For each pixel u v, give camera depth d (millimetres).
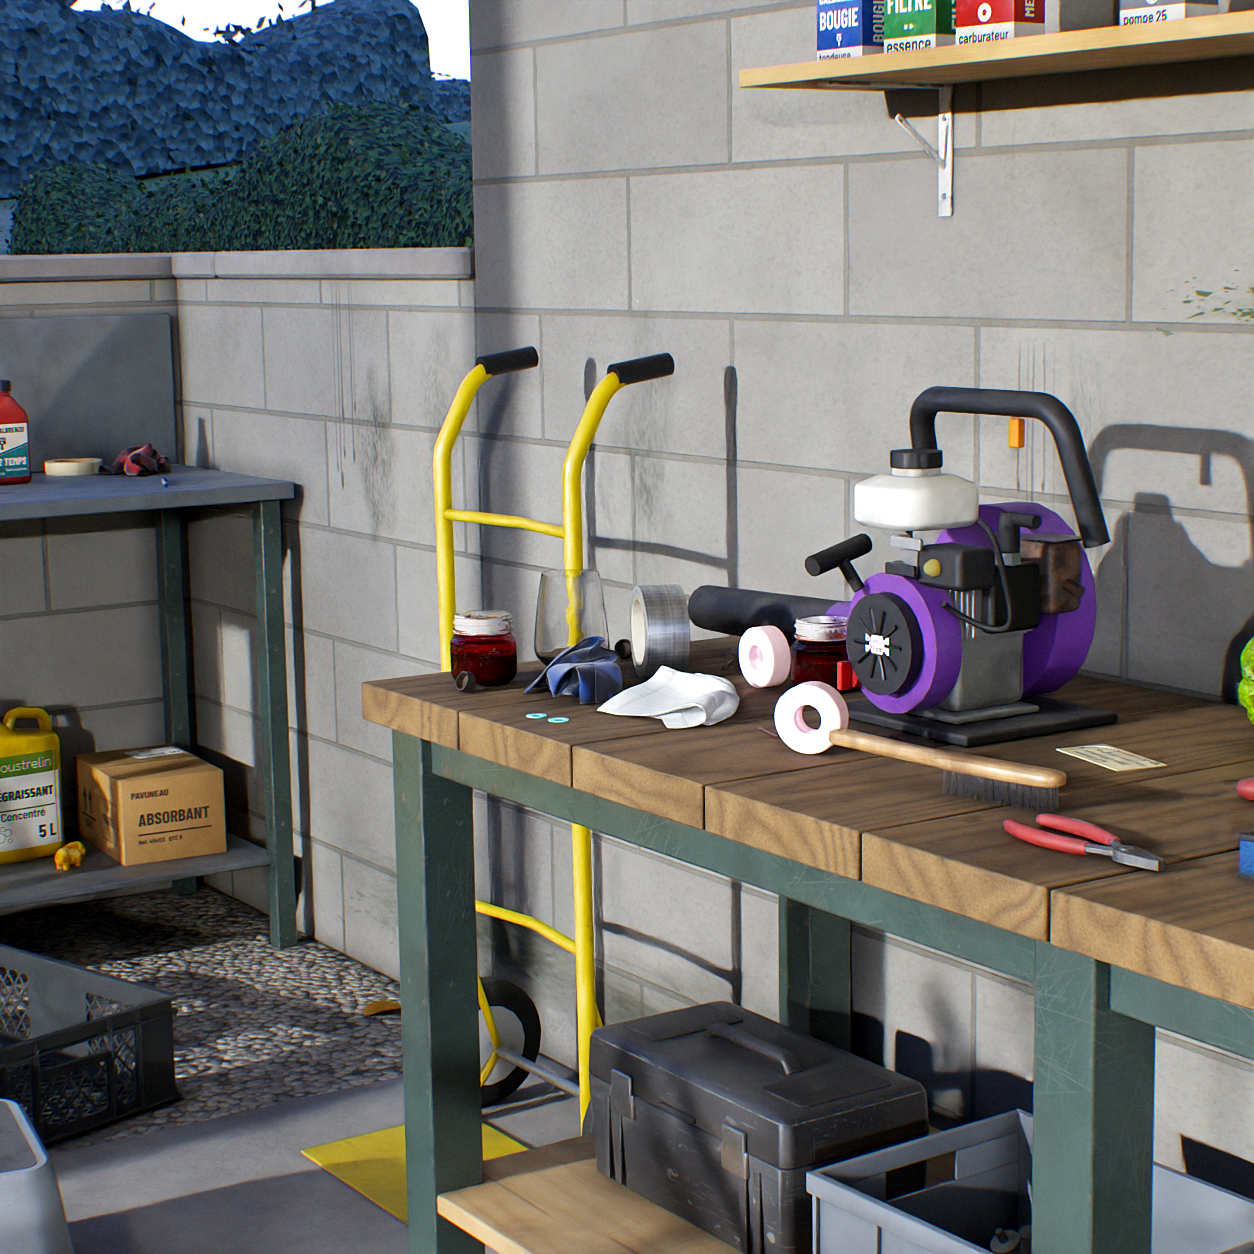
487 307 3856
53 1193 2916
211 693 4932
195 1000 4282
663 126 3401
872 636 2489
